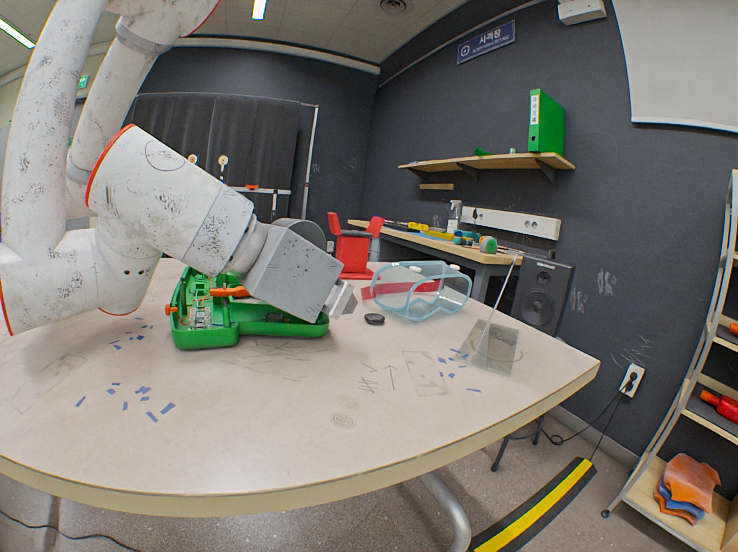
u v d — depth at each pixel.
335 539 0.573
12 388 0.078
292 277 0.232
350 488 0.140
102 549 0.238
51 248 0.125
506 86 1.415
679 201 0.648
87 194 0.132
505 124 1.472
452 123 1.914
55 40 0.066
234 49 2.267
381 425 0.185
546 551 0.480
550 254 0.839
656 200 0.747
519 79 1.316
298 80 2.701
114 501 0.075
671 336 0.689
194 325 0.253
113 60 0.205
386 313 0.408
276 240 0.222
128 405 0.139
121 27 0.171
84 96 1.562
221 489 0.108
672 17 0.350
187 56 2.054
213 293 0.322
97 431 0.104
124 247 0.173
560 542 0.498
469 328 0.385
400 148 2.608
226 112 2.310
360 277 0.573
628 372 0.827
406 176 2.520
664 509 0.350
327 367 0.251
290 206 3.089
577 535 0.502
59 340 0.165
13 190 0.082
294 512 0.642
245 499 0.111
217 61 2.236
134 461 0.100
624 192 0.884
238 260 0.228
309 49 2.622
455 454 0.177
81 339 0.184
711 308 0.510
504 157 1.264
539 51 1.138
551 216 1.257
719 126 0.381
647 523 0.412
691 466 0.401
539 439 1.021
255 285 0.214
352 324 0.356
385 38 2.387
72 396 0.117
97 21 0.106
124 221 0.159
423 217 2.292
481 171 1.692
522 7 1.124
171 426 0.139
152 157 0.158
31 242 0.104
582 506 0.617
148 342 0.223
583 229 1.095
